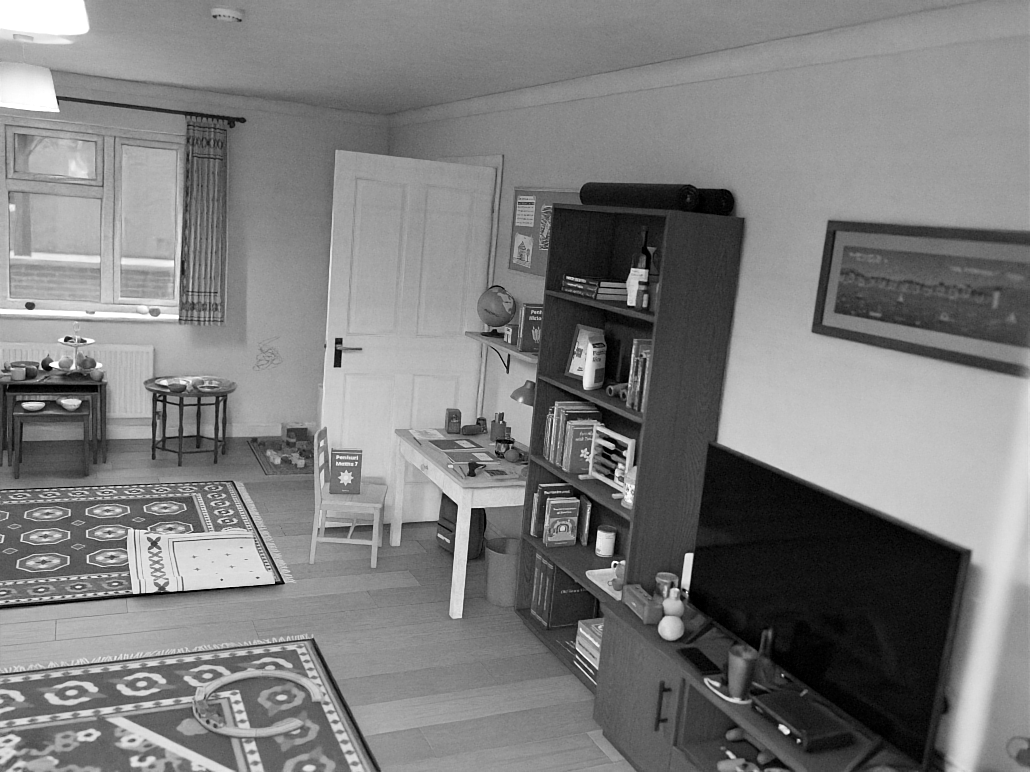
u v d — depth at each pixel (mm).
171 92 6085
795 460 2930
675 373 3139
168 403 5871
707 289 3123
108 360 6209
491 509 5080
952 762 2361
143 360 6300
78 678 3301
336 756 2981
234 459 6162
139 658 3487
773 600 2663
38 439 6181
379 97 5562
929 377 2470
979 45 2335
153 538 4508
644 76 3681
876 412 2634
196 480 5653
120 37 4117
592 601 3938
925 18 2429
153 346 6310
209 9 3268
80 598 3926
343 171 4674
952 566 2119
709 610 2932
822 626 2488
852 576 2392
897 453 2566
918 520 2501
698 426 3226
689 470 3249
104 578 4137
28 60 5316
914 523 2513
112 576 4166
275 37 3735
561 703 3450
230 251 6460
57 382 5605
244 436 6751
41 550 4379
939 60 2444
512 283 4841
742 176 3167
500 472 4107
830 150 2797
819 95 2839
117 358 6229
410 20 3135
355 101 5918
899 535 2255
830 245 2767
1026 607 2216
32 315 5996
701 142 3376
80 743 2926
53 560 4279
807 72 2886
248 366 6674
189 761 2886
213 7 3185
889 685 2282
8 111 5741
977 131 2340
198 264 6215
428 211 4912
